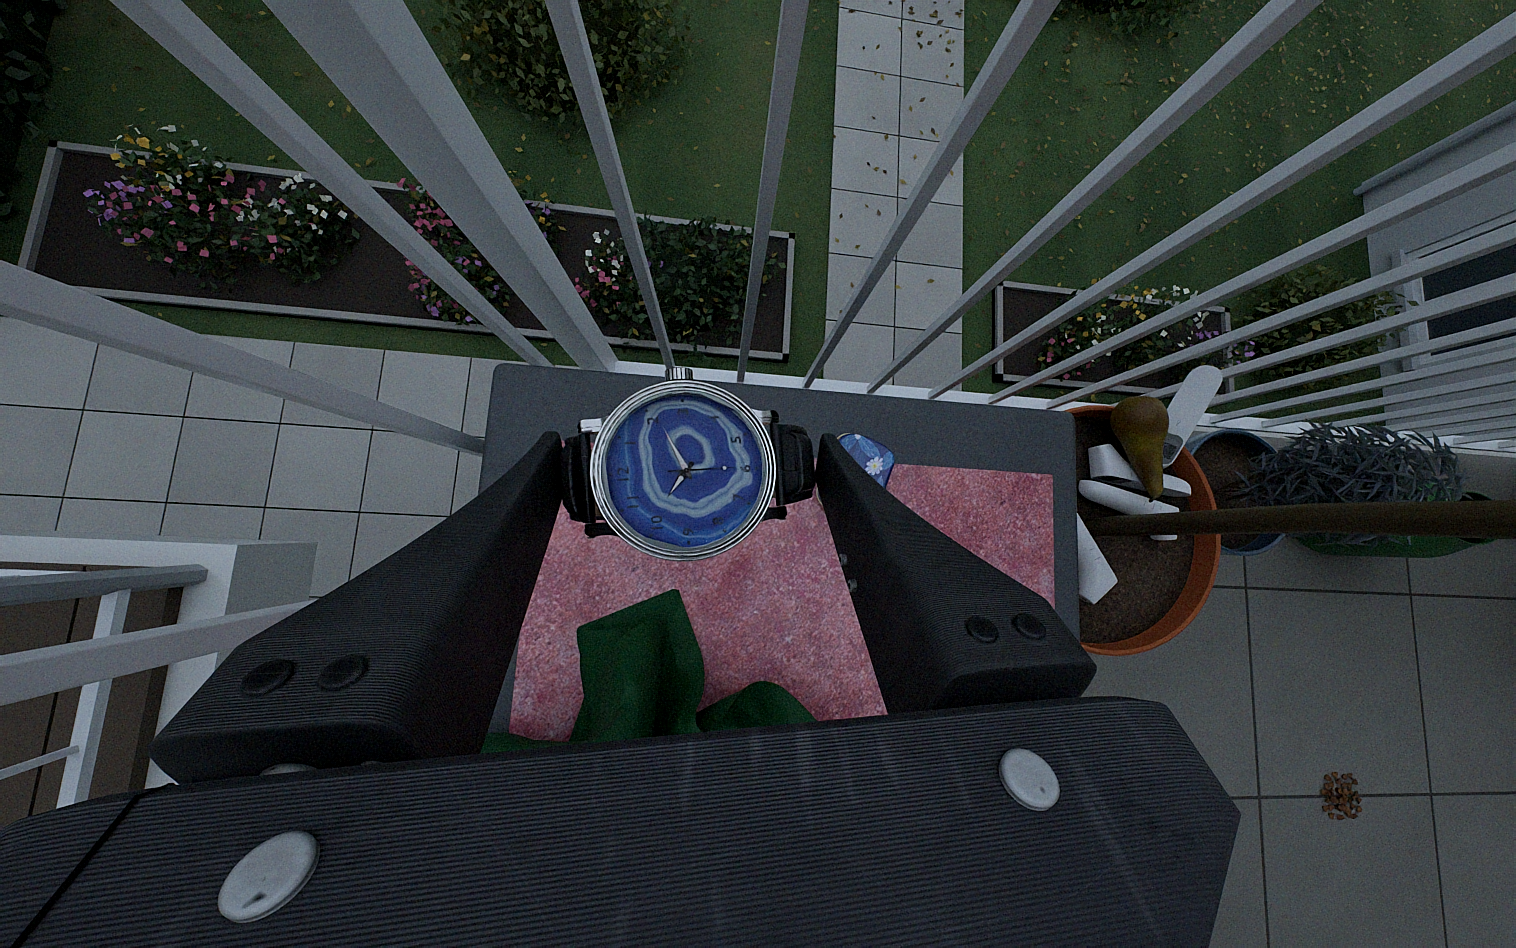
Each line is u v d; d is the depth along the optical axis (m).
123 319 0.159
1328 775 0.972
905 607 0.078
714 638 0.341
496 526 0.084
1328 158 0.297
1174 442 0.643
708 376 0.804
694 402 0.111
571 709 0.324
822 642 0.350
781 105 0.279
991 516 0.378
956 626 0.071
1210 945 0.905
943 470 0.377
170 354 0.173
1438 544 0.856
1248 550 0.806
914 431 0.378
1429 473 0.638
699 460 0.110
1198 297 0.485
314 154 0.226
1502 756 1.031
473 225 0.386
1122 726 0.056
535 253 0.446
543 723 0.321
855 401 0.375
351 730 0.053
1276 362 0.614
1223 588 0.993
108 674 0.161
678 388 0.107
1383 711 1.007
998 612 0.074
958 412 0.385
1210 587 0.653
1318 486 0.635
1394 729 1.006
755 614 0.347
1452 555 1.073
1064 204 0.357
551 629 0.328
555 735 0.321
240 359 0.198
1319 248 0.387
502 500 0.090
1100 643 0.657
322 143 0.230
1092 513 0.678
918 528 0.092
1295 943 0.926
